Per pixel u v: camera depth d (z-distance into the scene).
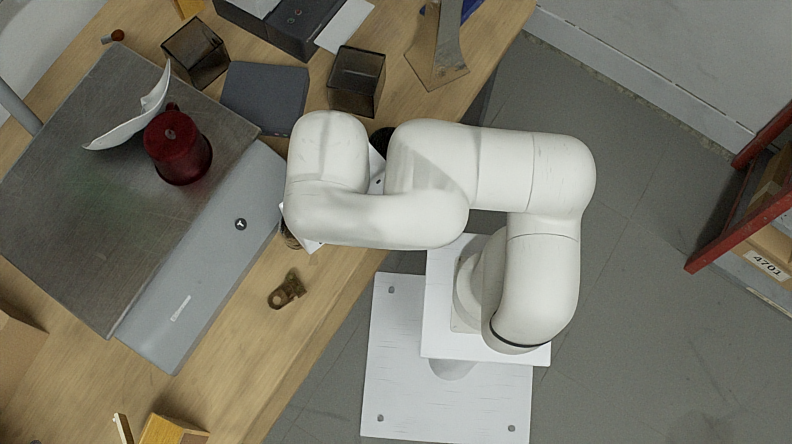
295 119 1.127
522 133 0.675
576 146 0.663
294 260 1.090
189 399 1.018
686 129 2.156
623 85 2.185
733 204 2.080
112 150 1.030
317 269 1.086
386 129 1.150
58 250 0.979
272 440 1.840
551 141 0.665
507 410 1.864
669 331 1.951
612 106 2.177
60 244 0.982
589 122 2.157
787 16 1.562
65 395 1.013
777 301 1.839
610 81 2.200
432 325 1.178
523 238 0.731
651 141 2.142
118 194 1.008
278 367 1.037
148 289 0.984
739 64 1.806
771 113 1.882
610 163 2.114
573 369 1.915
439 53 1.122
